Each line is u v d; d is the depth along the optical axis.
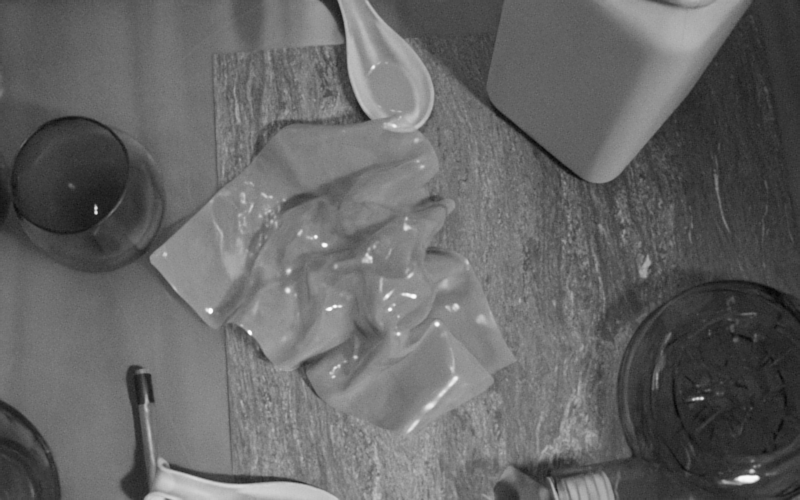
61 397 0.710
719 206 0.736
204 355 0.716
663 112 0.636
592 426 0.704
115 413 0.708
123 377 0.713
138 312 0.723
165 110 0.753
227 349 0.715
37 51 0.764
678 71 0.539
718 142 0.745
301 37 0.765
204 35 0.765
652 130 0.676
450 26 0.766
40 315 0.722
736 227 0.732
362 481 0.697
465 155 0.744
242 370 0.712
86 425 0.706
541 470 0.698
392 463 0.699
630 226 0.733
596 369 0.712
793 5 0.770
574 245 0.730
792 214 0.734
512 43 0.633
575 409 0.706
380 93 0.749
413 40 0.762
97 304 0.724
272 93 0.754
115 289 0.726
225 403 0.709
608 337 0.716
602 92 0.598
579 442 0.701
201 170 0.744
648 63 0.535
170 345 0.718
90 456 0.702
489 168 0.742
